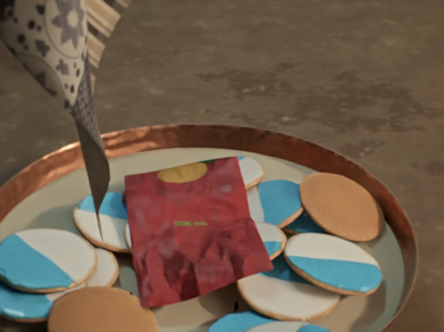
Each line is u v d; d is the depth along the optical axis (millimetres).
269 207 1016
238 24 1624
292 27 1616
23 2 393
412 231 981
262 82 1435
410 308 988
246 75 1455
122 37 1571
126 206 1025
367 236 998
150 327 872
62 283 884
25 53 404
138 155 1155
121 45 1544
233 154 1160
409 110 1364
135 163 1139
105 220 994
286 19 1645
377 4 1710
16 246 924
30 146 1263
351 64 1493
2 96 1385
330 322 897
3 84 1419
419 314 980
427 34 1598
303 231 1003
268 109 1361
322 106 1371
